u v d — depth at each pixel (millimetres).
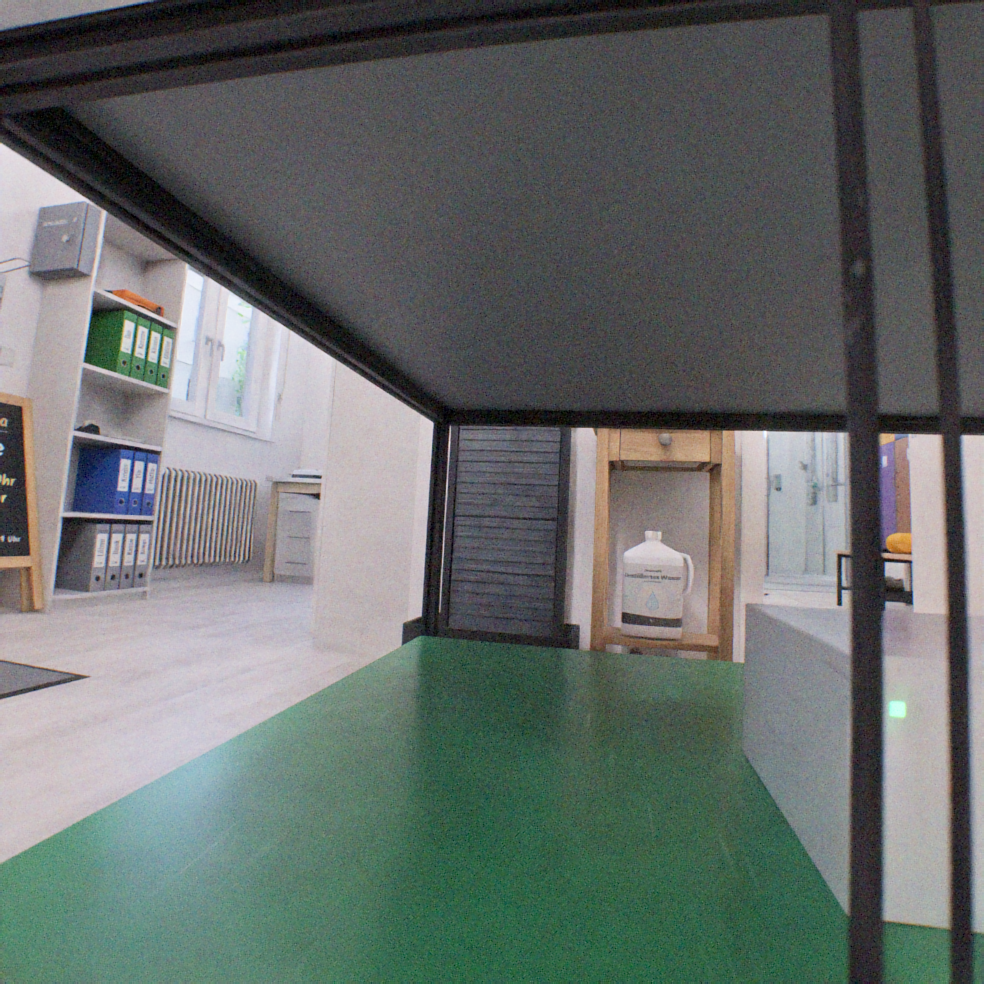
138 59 282
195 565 3490
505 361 903
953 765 107
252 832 423
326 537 2068
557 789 529
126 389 2936
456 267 580
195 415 3735
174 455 3425
